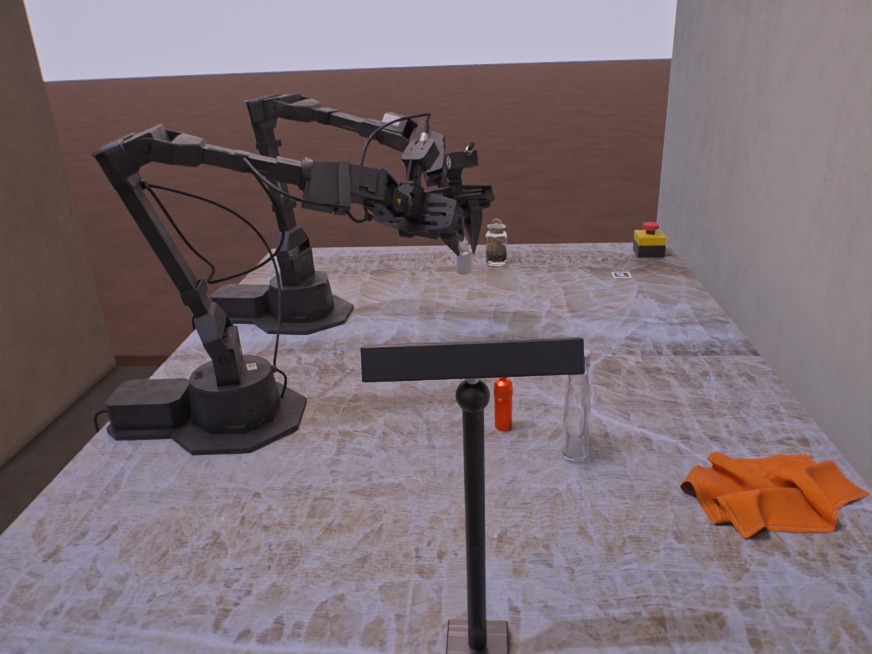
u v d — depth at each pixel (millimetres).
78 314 2762
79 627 704
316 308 1407
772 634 665
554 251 1810
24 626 707
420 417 1064
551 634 676
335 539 815
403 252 1850
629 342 1283
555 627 684
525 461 947
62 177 2656
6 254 2356
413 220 1064
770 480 865
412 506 866
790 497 822
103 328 2937
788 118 1356
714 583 729
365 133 1242
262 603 727
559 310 1438
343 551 796
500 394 993
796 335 1319
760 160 1508
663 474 908
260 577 762
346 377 1196
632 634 672
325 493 897
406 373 516
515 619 695
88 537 833
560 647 661
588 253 1784
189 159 882
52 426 2576
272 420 1053
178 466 965
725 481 887
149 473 952
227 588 748
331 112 1262
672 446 966
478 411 538
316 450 990
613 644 662
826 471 876
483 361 516
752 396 1085
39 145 2521
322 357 1272
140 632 696
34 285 2500
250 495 899
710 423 1017
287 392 1134
